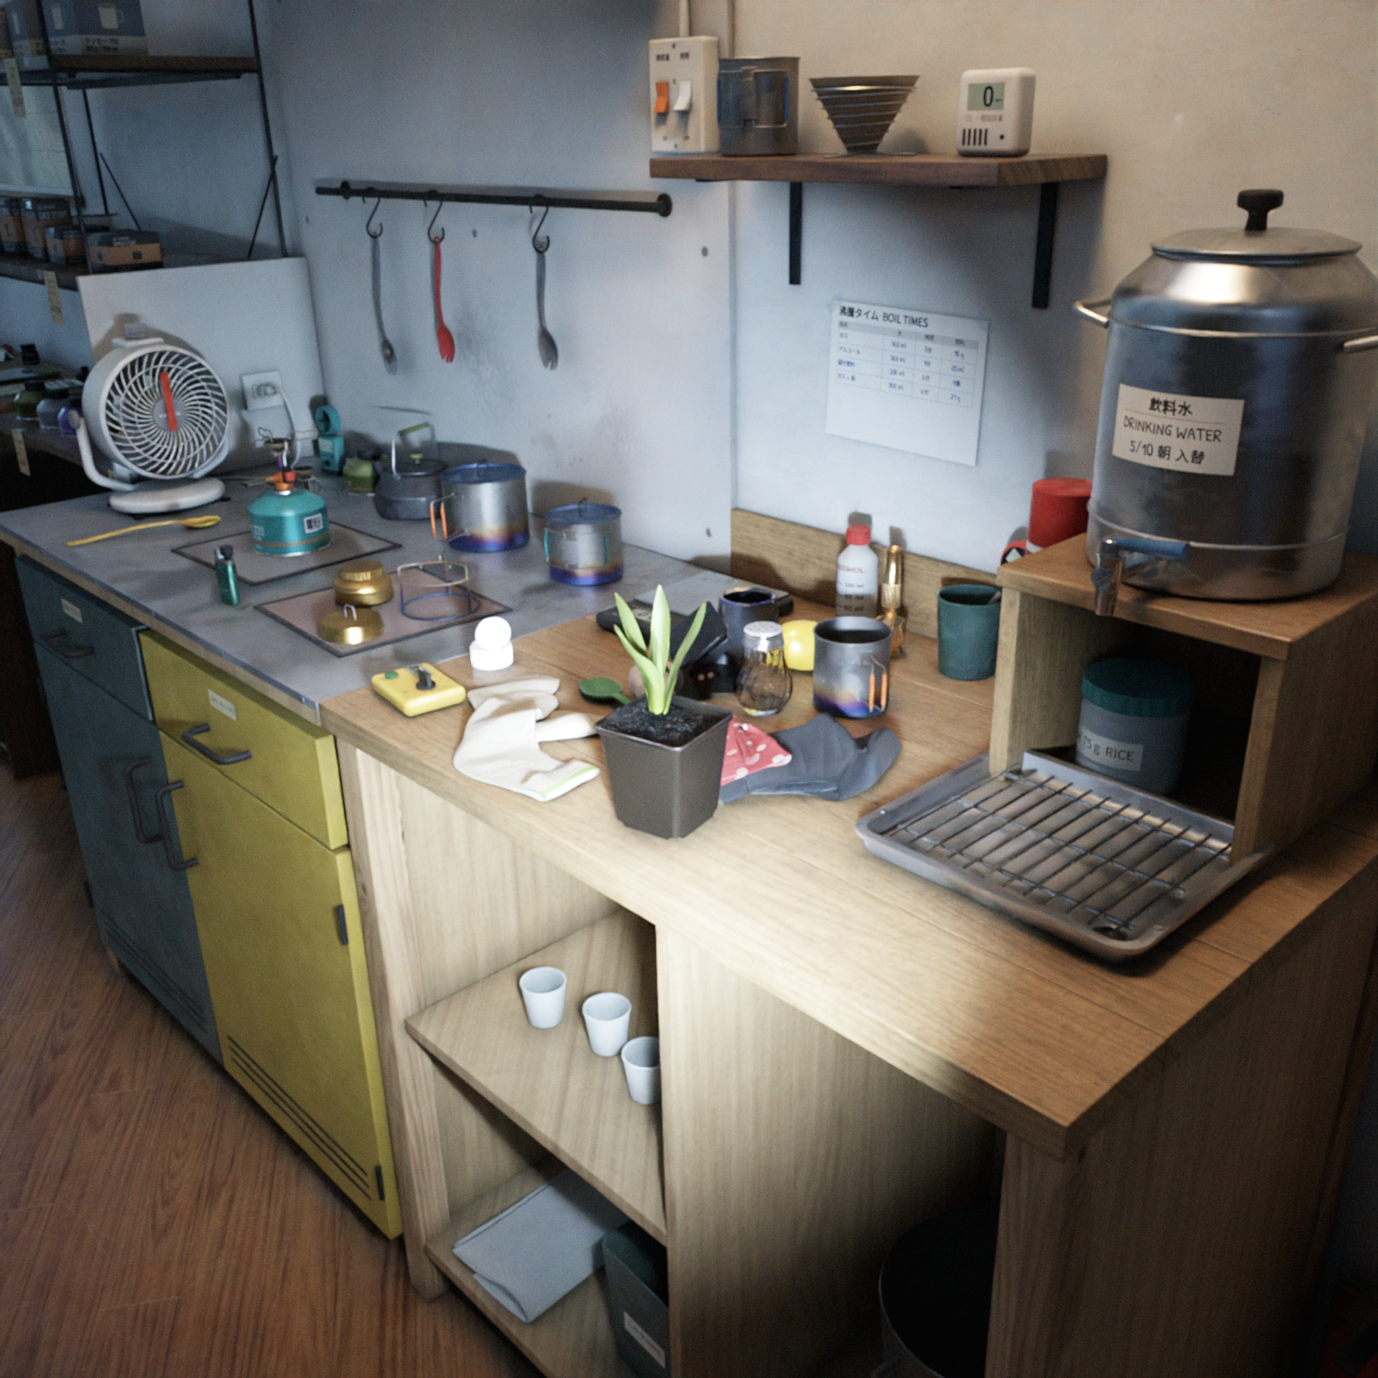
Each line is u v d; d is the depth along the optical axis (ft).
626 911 5.780
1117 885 3.361
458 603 5.428
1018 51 4.121
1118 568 3.235
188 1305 5.687
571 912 5.665
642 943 5.554
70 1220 6.144
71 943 8.224
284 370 7.641
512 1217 5.634
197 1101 6.869
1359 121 3.489
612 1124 4.562
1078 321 4.232
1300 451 3.195
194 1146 6.568
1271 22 3.575
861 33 4.513
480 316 6.498
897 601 4.718
